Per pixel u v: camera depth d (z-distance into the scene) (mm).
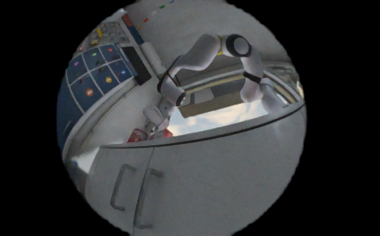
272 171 56
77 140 327
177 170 132
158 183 125
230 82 1521
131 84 1042
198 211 70
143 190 90
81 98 278
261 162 77
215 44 238
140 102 1160
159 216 75
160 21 1078
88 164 361
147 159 179
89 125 471
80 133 371
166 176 131
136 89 1123
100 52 363
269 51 929
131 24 967
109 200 107
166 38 1412
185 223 58
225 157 113
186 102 1382
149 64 1545
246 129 127
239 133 129
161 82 431
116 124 752
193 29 1206
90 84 337
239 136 125
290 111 77
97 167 251
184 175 121
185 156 147
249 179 72
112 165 215
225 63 1645
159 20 1054
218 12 709
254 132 113
